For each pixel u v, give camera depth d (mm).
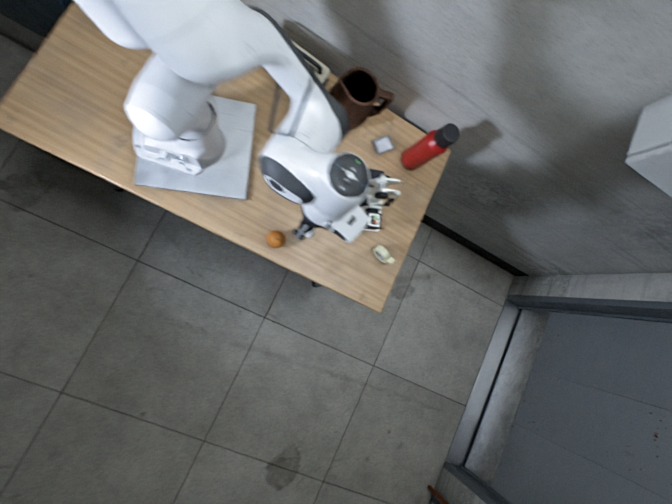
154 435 1567
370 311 1887
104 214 1556
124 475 1527
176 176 966
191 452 1606
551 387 1748
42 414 1456
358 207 711
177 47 386
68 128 911
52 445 1460
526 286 2040
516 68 852
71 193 1525
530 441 1713
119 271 1562
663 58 697
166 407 1587
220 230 1006
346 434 1815
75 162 912
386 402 1886
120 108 948
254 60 448
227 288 1688
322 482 1768
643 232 1231
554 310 1917
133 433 1544
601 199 1163
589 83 808
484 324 2085
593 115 881
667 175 757
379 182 876
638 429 1356
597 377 1576
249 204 1032
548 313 1967
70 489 1470
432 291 1998
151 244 1604
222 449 1644
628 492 1296
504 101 960
